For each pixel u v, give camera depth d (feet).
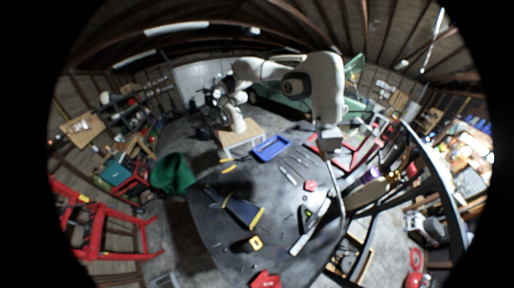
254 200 1.401
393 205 0.554
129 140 2.921
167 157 3.495
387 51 3.961
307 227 1.031
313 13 4.425
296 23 6.458
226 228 1.063
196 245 2.298
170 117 10.775
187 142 6.909
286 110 11.008
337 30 5.517
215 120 8.314
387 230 2.006
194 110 12.554
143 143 4.260
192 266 1.633
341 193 1.394
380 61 6.093
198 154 5.945
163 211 2.950
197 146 6.540
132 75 4.267
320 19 4.929
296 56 4.940
